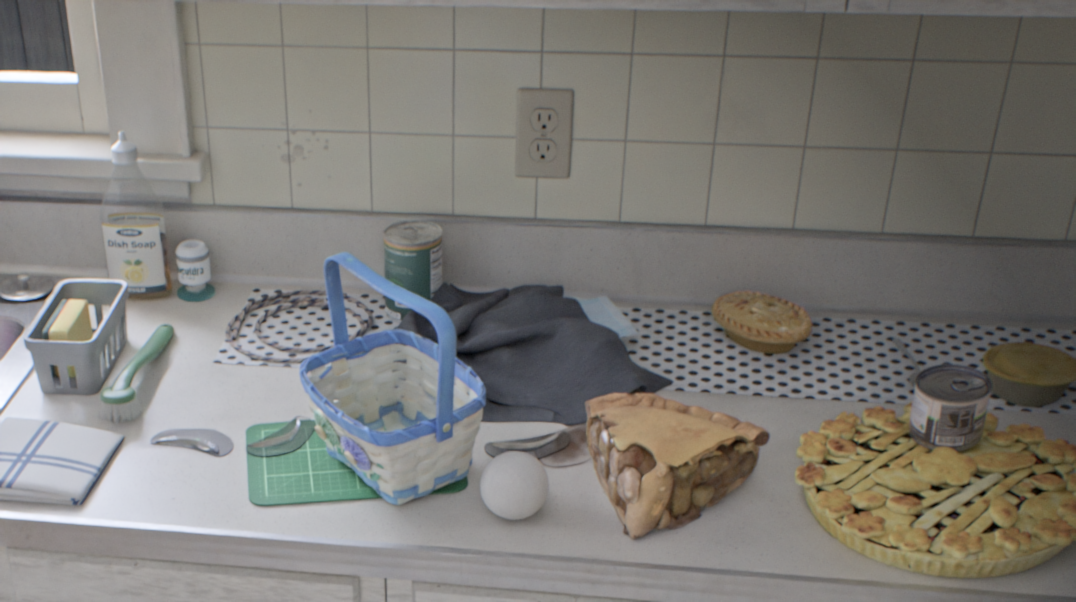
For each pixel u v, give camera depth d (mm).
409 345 1710
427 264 1952
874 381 1836
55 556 1722
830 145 1882
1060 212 1877
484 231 2020
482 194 2004
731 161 1916
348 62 1934
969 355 1879
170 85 1983
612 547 1582
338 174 2025
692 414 1660
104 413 1816
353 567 1618
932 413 1599
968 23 1770
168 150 2037
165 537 1642
